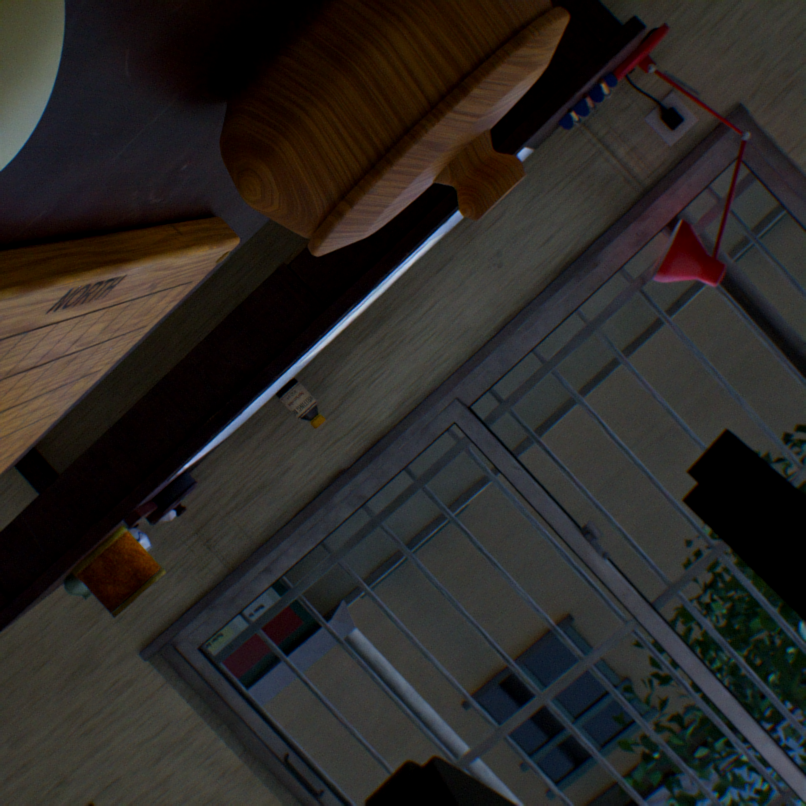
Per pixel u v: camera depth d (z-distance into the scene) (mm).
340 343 3369
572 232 3243
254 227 911
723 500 121
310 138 504
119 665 3528
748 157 3258
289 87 503
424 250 2933
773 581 114
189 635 3575
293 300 2735
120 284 594
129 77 438
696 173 3249
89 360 700
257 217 885
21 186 446
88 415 3508
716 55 3152
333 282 2707
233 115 527
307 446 3398
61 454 3529
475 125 514
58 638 3559
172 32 433
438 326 3319
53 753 3581
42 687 3576
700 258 3013
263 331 2751
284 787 3533
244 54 523
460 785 129
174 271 673
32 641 3574
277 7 502
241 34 496
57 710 3571
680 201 3298
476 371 3380
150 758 3526
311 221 532
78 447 3518
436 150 505
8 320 488
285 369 2710
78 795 3573
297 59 501
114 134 479
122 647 3524
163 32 426
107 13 375
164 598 3494
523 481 3380
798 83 3116
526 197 3260
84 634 3543
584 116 2908
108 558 2940
